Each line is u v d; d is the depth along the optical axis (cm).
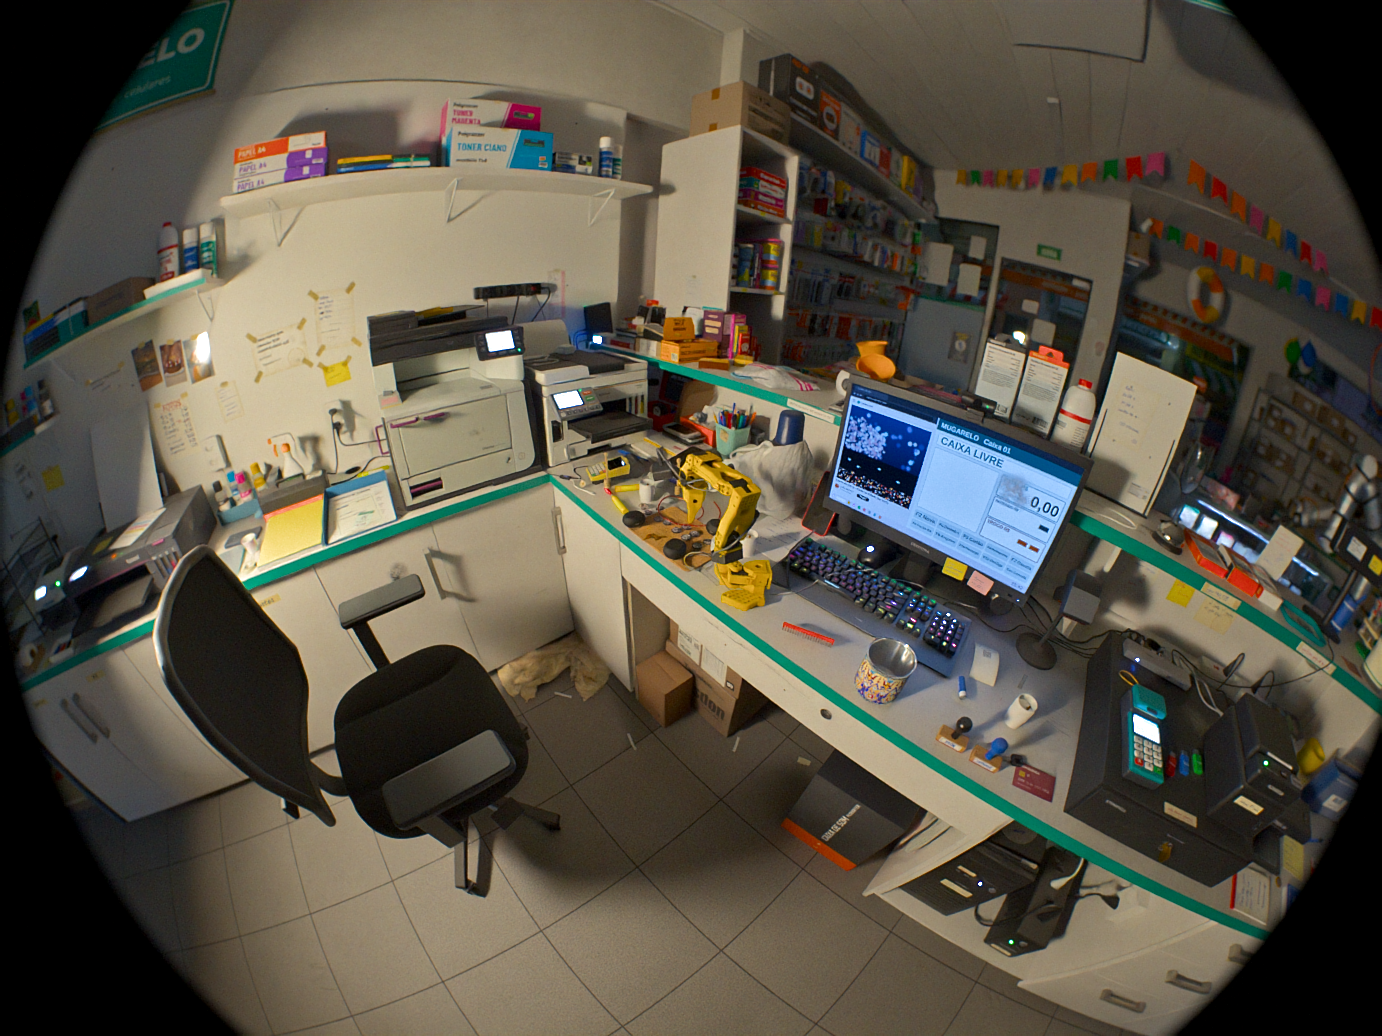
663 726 132.7
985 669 65.5
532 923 68.8
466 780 53.2
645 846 95.0
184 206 41.0
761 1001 54.9
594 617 140.8
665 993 56.5
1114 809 31.3
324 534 83.4
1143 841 26.5
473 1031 36.0
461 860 74.2
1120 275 210.4
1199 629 58.1
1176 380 52.0
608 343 171.5
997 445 68.5
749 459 113.1
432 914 62.4
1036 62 90.4
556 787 108.2
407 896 64.3
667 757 122.9
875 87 173.7
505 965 56.0
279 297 82.6
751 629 76.8
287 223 73.5
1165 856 21.6
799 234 205.5
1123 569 75.5
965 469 74.8
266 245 71.3
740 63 143.6
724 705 123.2
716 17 123.2
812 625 78.3
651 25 117.3
